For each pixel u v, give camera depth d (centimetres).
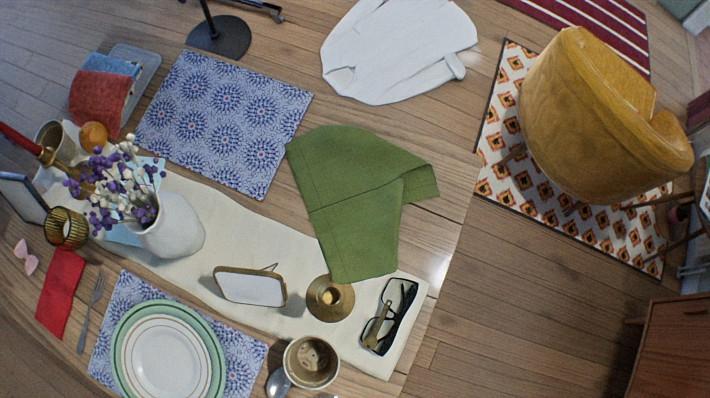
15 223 72.1
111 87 75.0
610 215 162.7
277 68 167.6
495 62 177.0
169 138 79.5
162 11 172.3
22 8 170.6
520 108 133.6
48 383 126.1
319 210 78.1
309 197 78.7
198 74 83.5
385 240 76.1
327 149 80.7
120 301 70.6
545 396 142.0
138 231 52.4
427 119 166.7
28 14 169.5
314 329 73.0
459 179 82.2
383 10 176.8
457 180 82.2
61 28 167.6
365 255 76.6
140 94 81.7
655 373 112.7
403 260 77.5
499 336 147.2
